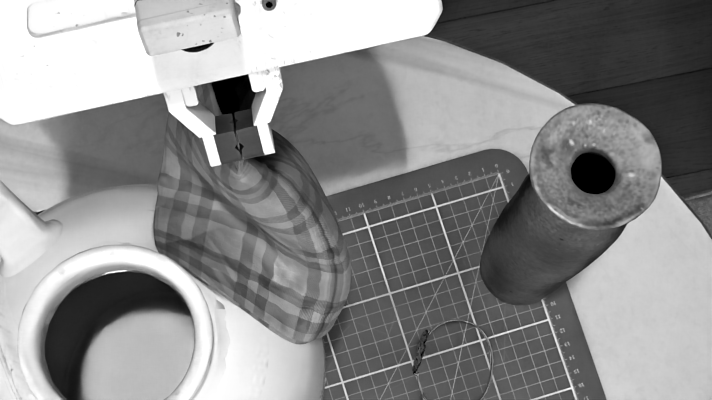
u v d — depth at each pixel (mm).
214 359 792
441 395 1046
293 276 831
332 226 806
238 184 714
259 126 680
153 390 1032
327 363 1049
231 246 823
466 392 1047
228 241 824
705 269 1072
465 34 1892
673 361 1058
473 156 1082
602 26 1898
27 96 650
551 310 1060
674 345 1060
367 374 1048
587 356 1054
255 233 830
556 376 1051
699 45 1896
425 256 1066
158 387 1032
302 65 1096
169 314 1043
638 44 1894
